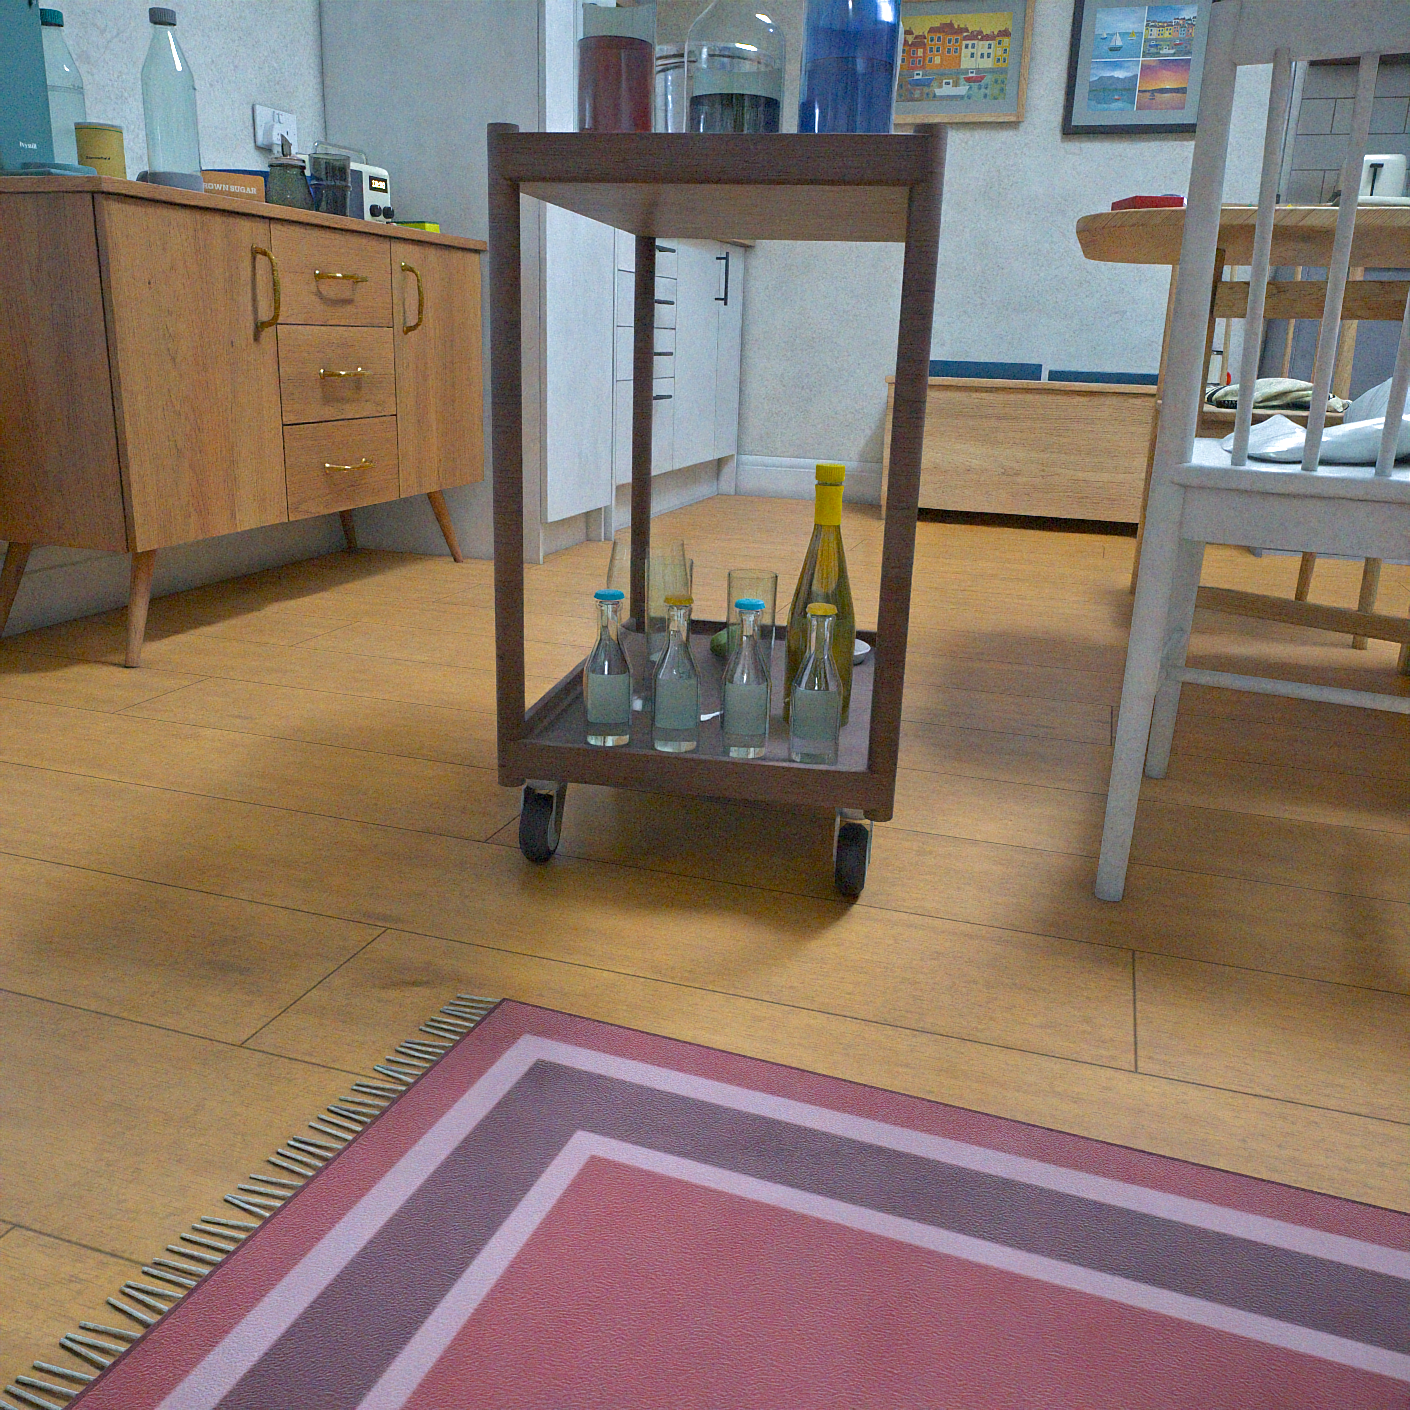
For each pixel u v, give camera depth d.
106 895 1.240
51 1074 0.944
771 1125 0.903
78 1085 0.931
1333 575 3.290
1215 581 3.147
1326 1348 0.714
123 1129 0.882
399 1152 0.860
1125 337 4.048
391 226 2.503
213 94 2.588
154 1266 0.755
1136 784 1.271
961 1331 0.719
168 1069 0.955
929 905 1.277
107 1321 0.712
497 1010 1.044
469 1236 0.782
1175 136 3.851
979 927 1.232
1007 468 3.882
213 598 2.590
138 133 2.407
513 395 1.187
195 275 2.008
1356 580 3.227
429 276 2.684
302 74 2.853
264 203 2.129
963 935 1.214
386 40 2.850
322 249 2.317
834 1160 0.866
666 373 3.730
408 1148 0.864
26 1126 0.882
